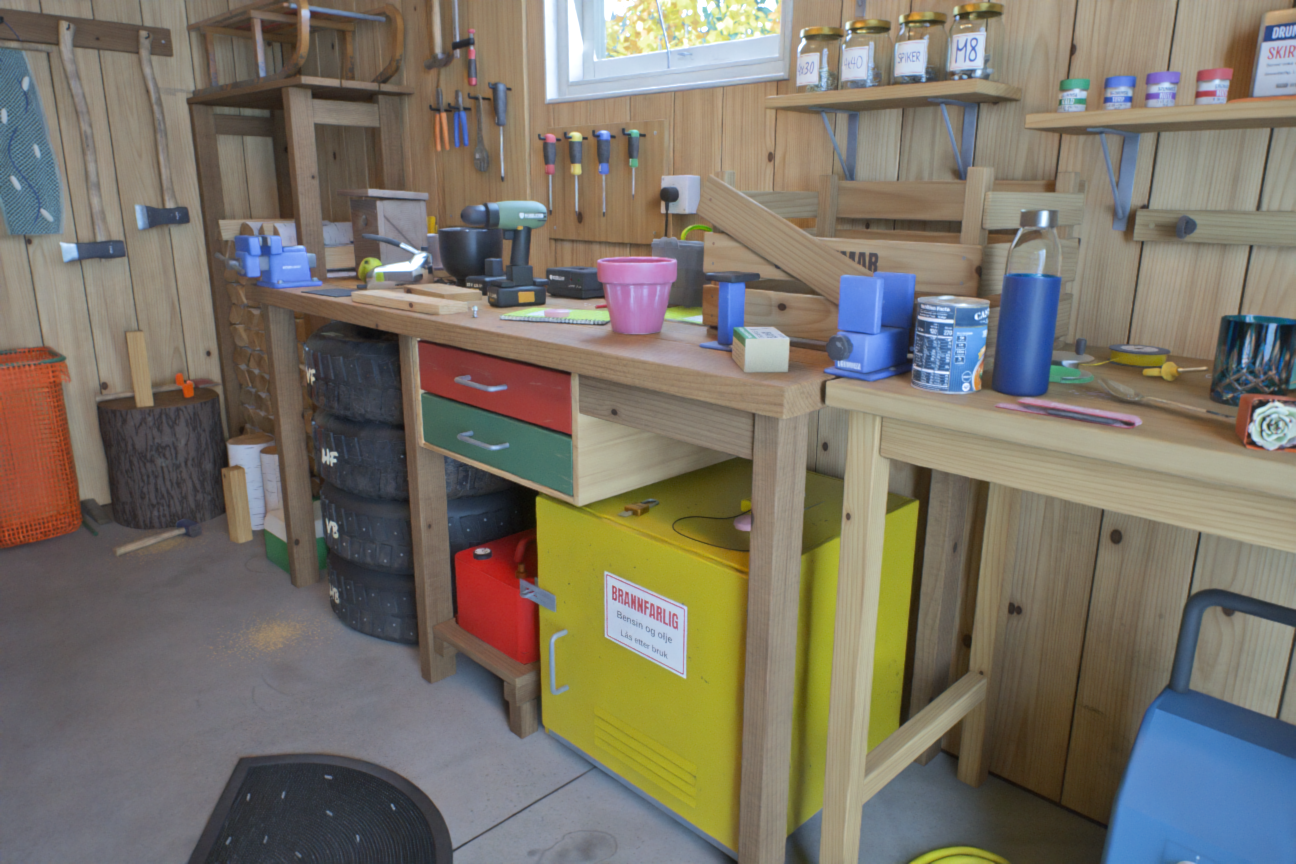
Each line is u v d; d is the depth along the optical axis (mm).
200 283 3318
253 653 2207
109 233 3006
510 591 1849
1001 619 1640
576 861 1528
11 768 1763
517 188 2477
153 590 2550
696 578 1409
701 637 1425
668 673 1499
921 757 1787
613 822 1624
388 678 2098
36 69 2848
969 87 1385
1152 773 1144
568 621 1679
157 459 2957
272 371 2411
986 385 1164
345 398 2078
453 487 2129
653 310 1552
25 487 2788
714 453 1801
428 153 2789
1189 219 1297
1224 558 1402
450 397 1798
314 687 2058
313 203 2704
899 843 1576
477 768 1773
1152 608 1492
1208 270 1347
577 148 2208
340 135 3167
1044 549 1606
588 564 1603
